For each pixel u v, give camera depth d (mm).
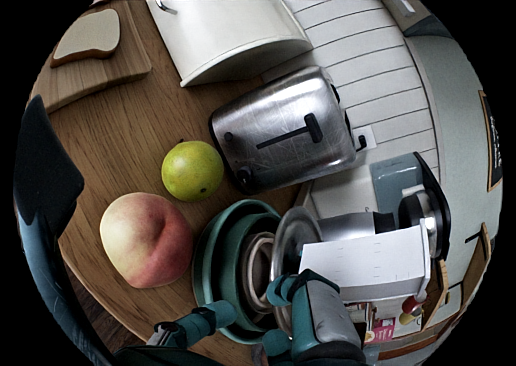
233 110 274
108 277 137
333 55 438
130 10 185
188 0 206
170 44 246
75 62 111
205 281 183
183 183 189
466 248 472
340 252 172
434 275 525
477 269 331
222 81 373
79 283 580
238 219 259
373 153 524
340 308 56
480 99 227
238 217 268
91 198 144
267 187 309
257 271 280
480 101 234
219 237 234
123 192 176
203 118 305
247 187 317
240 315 187
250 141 277
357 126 509
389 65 385
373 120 481
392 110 443
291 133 247
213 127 294
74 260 112
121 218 119
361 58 411
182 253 140
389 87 416
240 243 214
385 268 133
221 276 200
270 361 101
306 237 256
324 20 392
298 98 229
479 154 329
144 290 165
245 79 459
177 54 252
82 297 559
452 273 551
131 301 147
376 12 312
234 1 219
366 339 794
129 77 184
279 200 452
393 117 451
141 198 136
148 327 149
